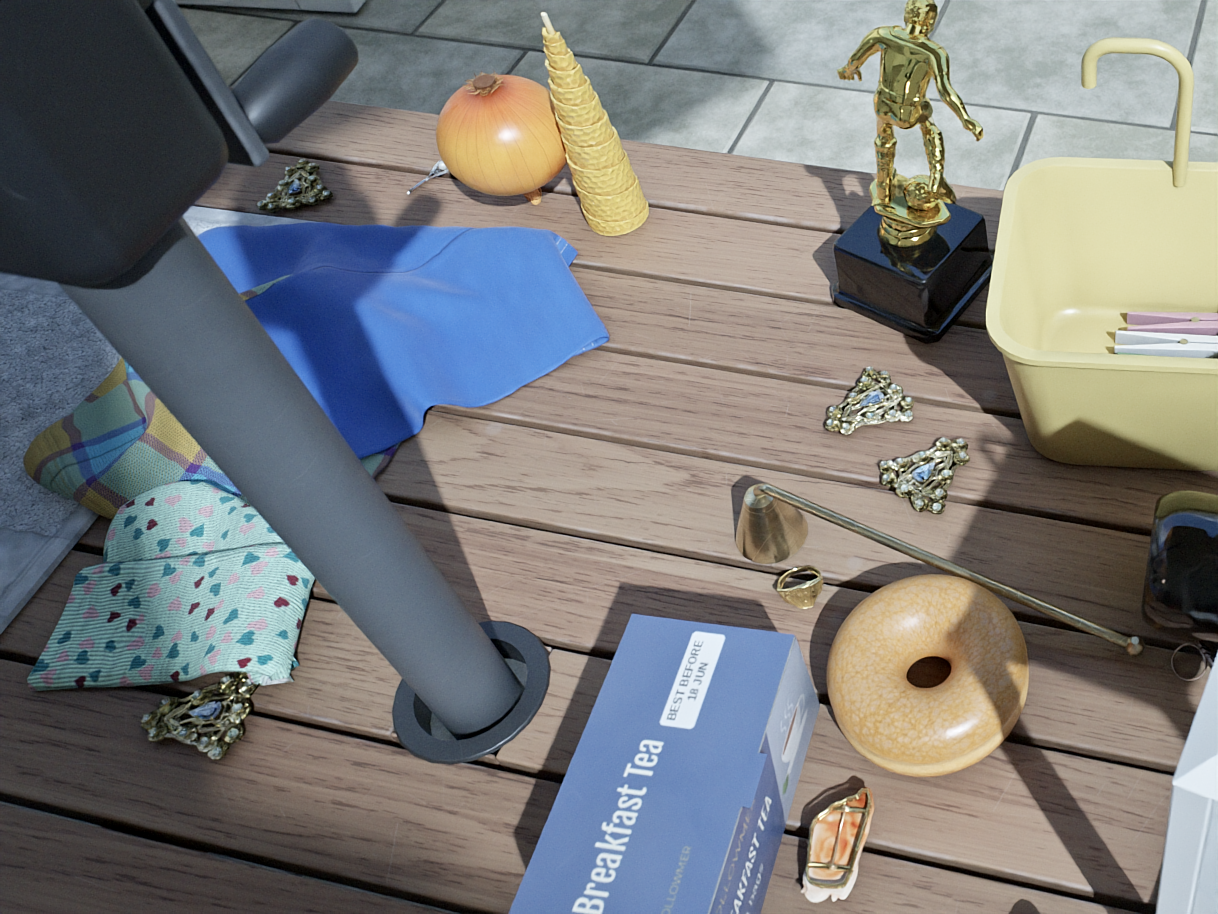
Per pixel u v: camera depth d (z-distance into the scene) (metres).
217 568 0.632
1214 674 0.393
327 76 0.444
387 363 0.713
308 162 0.869
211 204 0.851
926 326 0.750
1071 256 0.736
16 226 0.335
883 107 0.673
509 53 2.199
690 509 0.678
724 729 0.520
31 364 0.751
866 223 0.758
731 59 2.175
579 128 0.762
